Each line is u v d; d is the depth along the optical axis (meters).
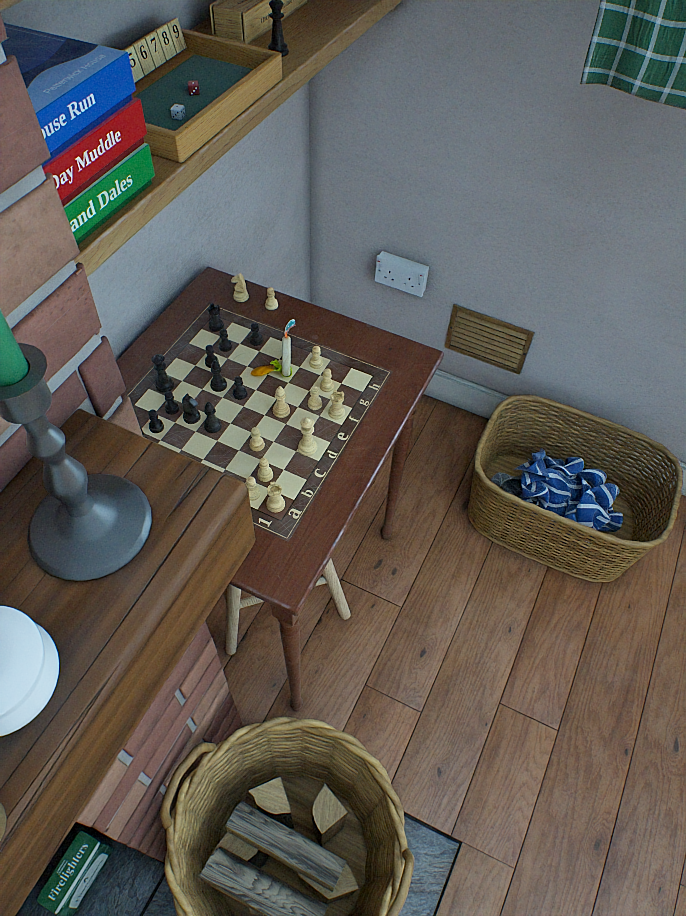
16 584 0.475
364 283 2.021
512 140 1.500
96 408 0.588
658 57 0.917
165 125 0.950
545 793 1.548
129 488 0.513
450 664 1.721
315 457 1.198
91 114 0.735
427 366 1.333
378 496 2.008
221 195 1.464
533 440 2.147
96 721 0.437
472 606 1.815
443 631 1.773
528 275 1.743
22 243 0.439
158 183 0.881
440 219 1.738
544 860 1.467
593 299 1.707
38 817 0.411
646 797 1.547
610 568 1.781
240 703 1.649
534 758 1.593
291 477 1.172
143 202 0.860
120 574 0.482
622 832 1.503
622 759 1.596
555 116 1.419
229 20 1.100
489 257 1.757
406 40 1.440
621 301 1.675
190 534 0.503
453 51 1.414
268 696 1.661
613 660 1.738
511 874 1.450
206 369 1.310
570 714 1.655
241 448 1.204
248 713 1.635
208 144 0.941
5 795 0.396
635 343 1.746
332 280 2.070
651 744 1.618
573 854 1.475
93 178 0.781
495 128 1.497
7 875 0.401
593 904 1.419
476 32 1.365
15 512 0.509
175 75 1.038
